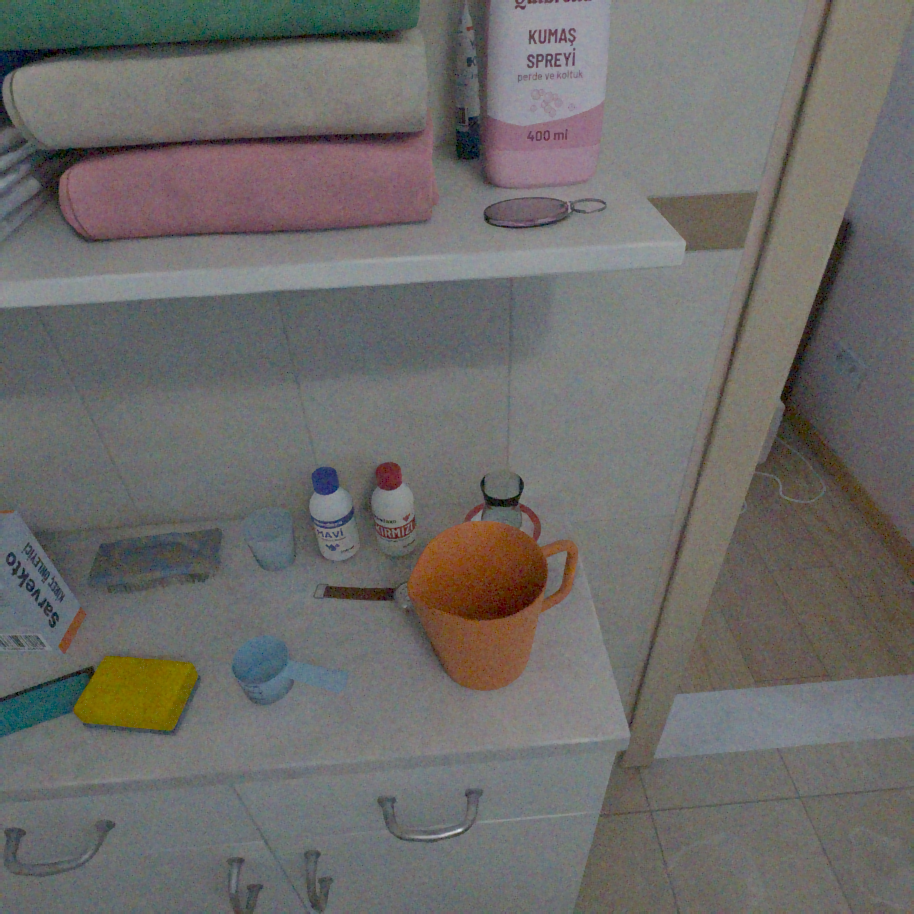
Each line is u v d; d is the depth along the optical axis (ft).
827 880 4.129
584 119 1.489
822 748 4.784
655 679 3.941
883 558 6.165
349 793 2.229
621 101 1.895
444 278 1.314
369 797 2.261
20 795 2.002
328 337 2.326
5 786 1.983
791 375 7.575
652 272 2.252
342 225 1.386
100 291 1.280
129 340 2.278
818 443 7.293
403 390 2.496
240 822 2.321
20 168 1.500
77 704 2.065
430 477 2.797
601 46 1.409
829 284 6.950
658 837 4.358
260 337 2.307
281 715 2.135
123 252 1.353
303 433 2.595
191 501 2.788
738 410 2.627
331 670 2.104
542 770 2.220
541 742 2.036
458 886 2.933
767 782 4.610
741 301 2.365
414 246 1.324
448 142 1.934
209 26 1.134
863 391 6.522
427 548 2.081
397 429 2.616
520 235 1.351
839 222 2.146
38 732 2.116
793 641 5.496
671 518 3.074
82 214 1.312
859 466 6.667
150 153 1.323
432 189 1.362
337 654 2.308
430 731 2.075
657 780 4.647
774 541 6.379
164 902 2.800
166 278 1.272
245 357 2.354
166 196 1.302
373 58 1.205
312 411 2.529
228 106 1.239
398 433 2.629
